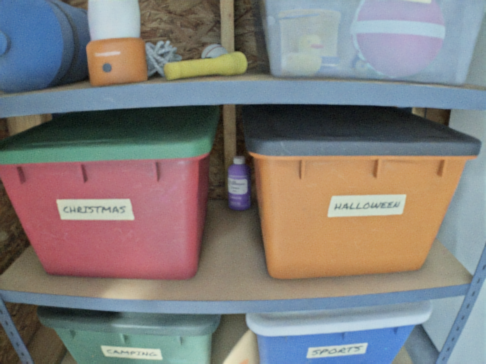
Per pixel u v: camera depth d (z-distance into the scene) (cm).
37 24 49.6
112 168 56.0
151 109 90.9
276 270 67.2
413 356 100.5
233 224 91.9
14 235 101.1
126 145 52.2
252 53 106.8
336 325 67.6
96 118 80.5
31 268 71.0
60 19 54.0
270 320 69.7
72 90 46.8
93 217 60.8
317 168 56.0
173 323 69.0
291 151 52.3
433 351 101.3
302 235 62.8
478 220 82.2
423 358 99.1
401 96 47.1
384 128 63.2
